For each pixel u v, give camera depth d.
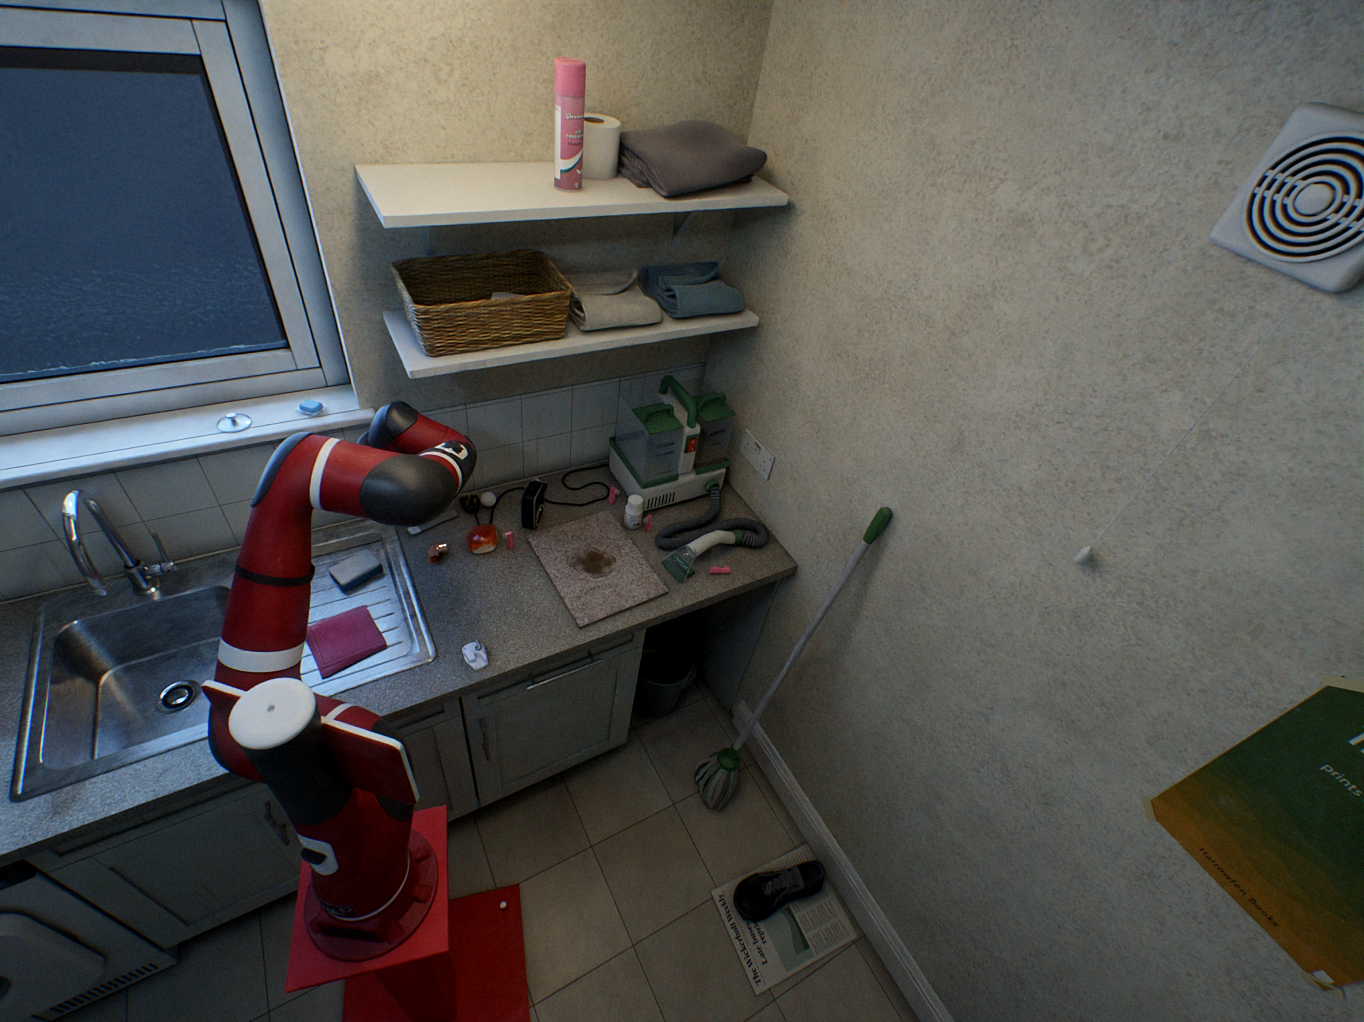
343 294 1.383
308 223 1.366
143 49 1.087
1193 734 1.031
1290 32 0.746
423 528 1.759
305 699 0.712
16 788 1.182
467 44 1.201
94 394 1.383
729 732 2.443
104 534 1.464
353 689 1.410
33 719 1.274
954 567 1.369
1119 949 1.248
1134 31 0.873
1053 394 1.092
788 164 1.502
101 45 1.061
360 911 0.990
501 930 1.882
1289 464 0.843
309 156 1.197
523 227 1.476
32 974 1.373
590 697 1.879
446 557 1.709
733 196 1.398
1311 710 0.887
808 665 1.950
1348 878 0.897
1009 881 1.454
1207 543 0.948
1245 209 0.783
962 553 1.342
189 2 1.076
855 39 1.260
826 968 1.932
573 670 1.636
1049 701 1.248
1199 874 1.078
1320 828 0.911
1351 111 0.703
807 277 1.540
